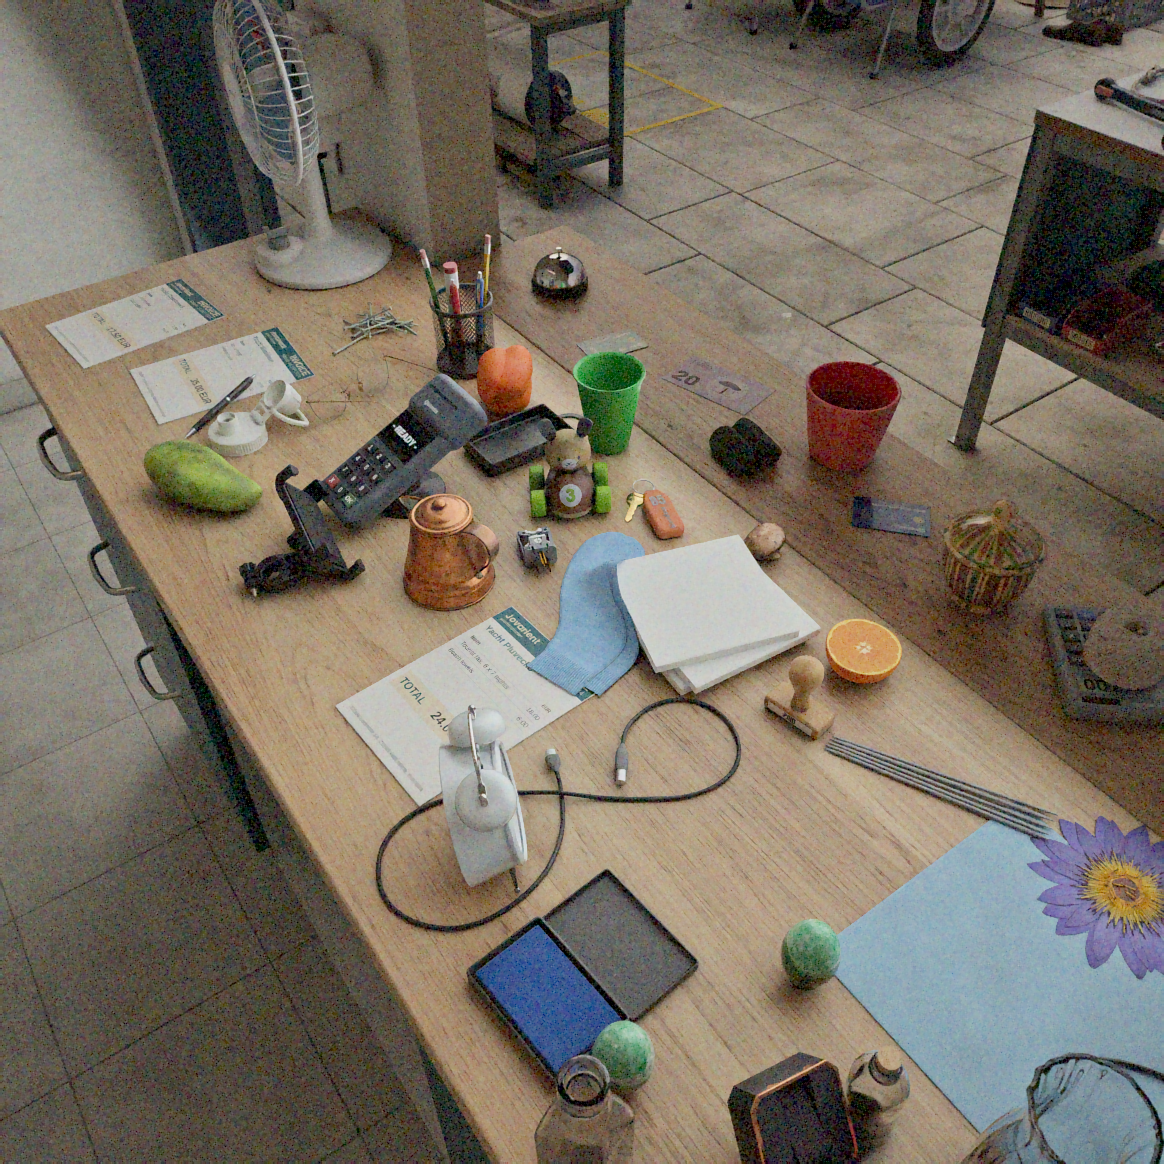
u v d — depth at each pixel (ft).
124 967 5.891
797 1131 2.305
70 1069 5.497
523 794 3.130
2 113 8.441
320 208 5.331
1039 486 8.789
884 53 16.317
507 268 5.447
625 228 12.221
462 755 2.786
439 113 5.027
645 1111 2.500
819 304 10.947
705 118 14.553
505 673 3.473
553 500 3.972
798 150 13.741
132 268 9.704
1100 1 16.854
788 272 11.438
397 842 3.031
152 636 5.868
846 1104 2.368
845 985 2.708
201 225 9.348
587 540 3.932
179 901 6.176
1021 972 2.726
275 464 4.298
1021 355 10.207
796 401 4.567
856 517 4.010
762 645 3.456
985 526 3.484
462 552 3.598
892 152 13.656
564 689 3.421
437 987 2.723
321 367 4.807
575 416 4.497
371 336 4.991
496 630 3.612
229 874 6.298
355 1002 5.732
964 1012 2.654
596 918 2.844
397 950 2.796
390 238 5.703
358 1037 5.596
